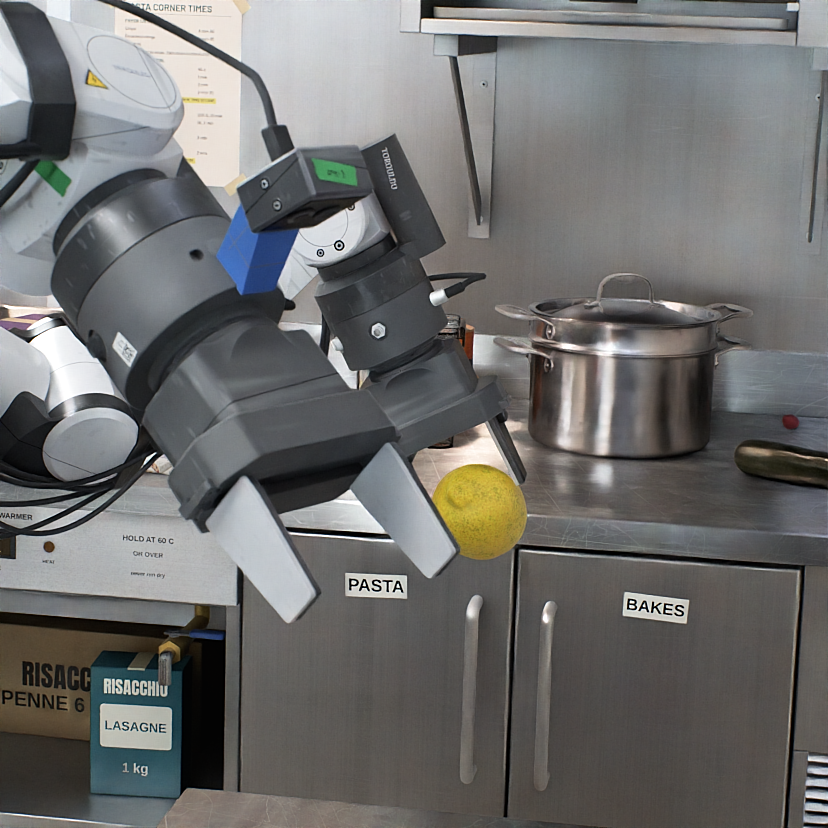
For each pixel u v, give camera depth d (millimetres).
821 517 2680
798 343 3345
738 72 3286
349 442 962
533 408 3065
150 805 2955
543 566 2671
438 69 3364
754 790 2676
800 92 3276
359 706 2746
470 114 3368
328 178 917
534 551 2670
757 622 2637
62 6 3447
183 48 3426
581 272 3383
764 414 3358
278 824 1625
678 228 3345
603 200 3357
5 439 1645
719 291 3351
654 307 3053
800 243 3313
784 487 2843
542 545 2653
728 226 3331
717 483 2854
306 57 3396
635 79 3315
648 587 2652
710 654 2654
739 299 3348
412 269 1661
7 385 1637
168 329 947
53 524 2781
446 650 2712
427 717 2733
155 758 2971
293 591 901
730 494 2791
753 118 3295
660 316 3015
